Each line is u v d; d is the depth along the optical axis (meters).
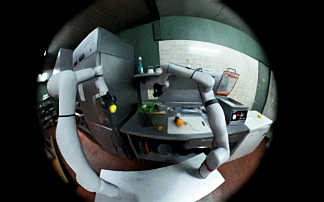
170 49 0.896
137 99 1.272
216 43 0.663
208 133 0.534
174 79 1.051
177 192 0.223
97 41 0.355
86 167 0.119
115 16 0.495
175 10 0.496
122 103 0.850
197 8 0.355
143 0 0.310
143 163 0.995
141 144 0.924
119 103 0.792
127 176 0.341
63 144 0.077
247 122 0.482
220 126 0.239
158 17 0.628
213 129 0.269
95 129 0.784
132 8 0.426
